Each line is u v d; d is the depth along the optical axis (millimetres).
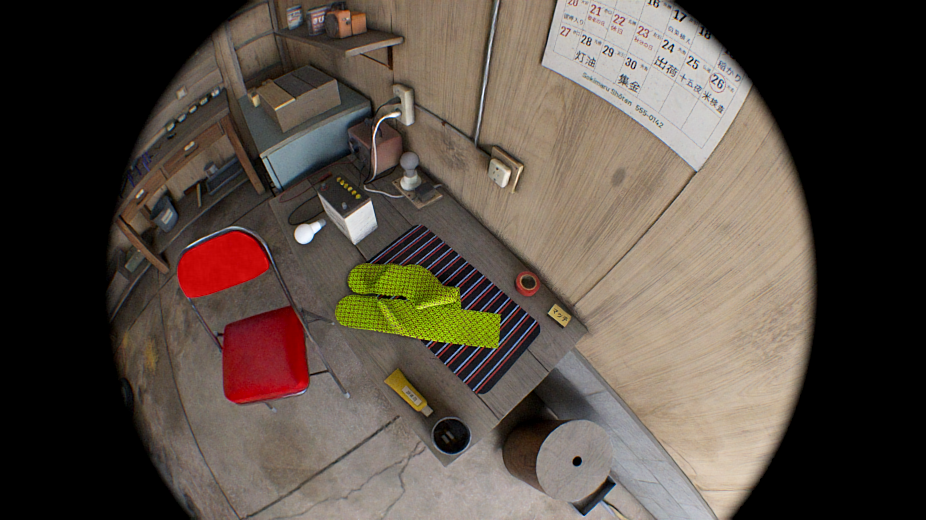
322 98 785
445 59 514
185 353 1202
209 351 1243
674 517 804
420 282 726
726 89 166
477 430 590
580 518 1042
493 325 694
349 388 1280
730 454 414
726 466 434
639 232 437
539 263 737
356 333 666
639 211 413
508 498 1098
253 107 885
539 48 350
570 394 1031
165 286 1369
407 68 626
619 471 1057
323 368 1308
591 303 654
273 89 754
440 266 760
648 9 167
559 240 625
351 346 651
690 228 344
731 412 392
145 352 1115
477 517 1047
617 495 1093
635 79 271
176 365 1152
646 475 858
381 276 717
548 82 389
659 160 329
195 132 986
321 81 758
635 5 176
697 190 300
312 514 957
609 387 777
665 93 249
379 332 673
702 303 385
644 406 676
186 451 923
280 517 908
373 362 640
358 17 509
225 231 693
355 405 1247
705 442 497
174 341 1216
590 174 453
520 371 658
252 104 901
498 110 518
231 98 1360
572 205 532
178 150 956
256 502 915
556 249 651
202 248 682
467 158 703
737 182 234
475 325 690
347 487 1058
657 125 293
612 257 524
